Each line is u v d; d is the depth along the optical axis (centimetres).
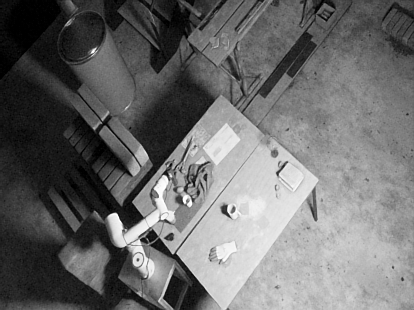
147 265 400.7
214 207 408.0
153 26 527.1
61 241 520.1
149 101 563.8
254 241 387.8
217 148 429.2
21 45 637.9
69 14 652.7
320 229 455.4
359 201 456.5
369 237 441.3
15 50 634.8
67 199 539.2
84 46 497.0
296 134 500.1
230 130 433.1
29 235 533.2
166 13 561.4
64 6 640.4
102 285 437.9
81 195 536.6
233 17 471.5
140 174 440.6
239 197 405.8
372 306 418.1
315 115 503.1
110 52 510.9
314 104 508.4
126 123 559.7
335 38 533.8
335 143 485.4
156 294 403.9
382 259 431.1
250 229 392.5
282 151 412.5
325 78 517.3
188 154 434.4
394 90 491.9
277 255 455.9
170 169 362.0
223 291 378.3
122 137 427.9
